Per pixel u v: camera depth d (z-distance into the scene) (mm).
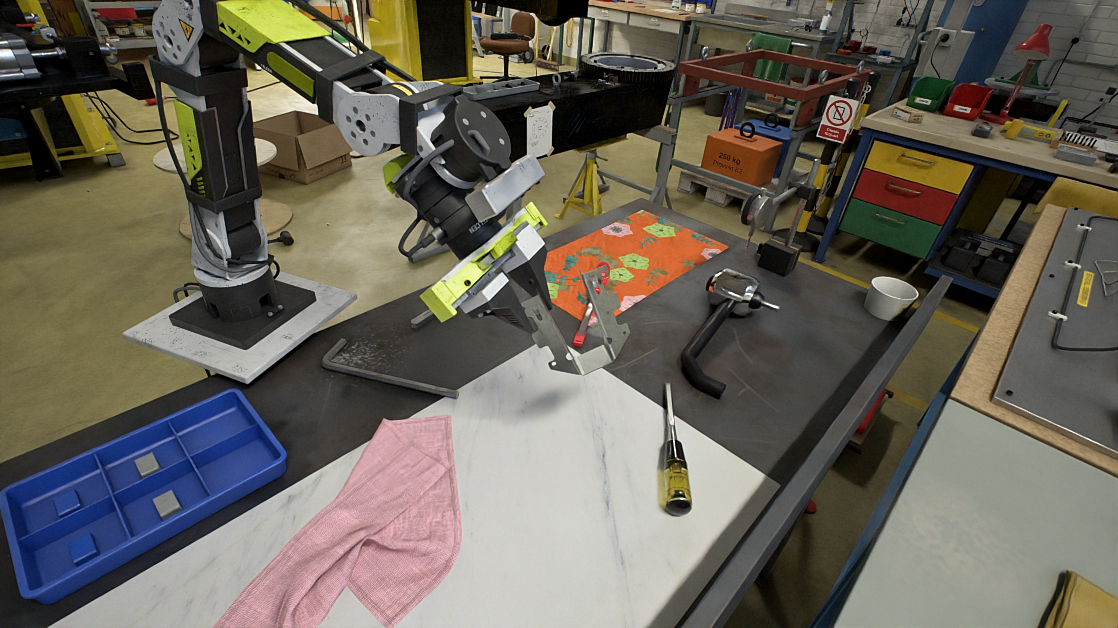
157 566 518
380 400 719
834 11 4864
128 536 515
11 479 586
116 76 1734
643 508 607
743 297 895
